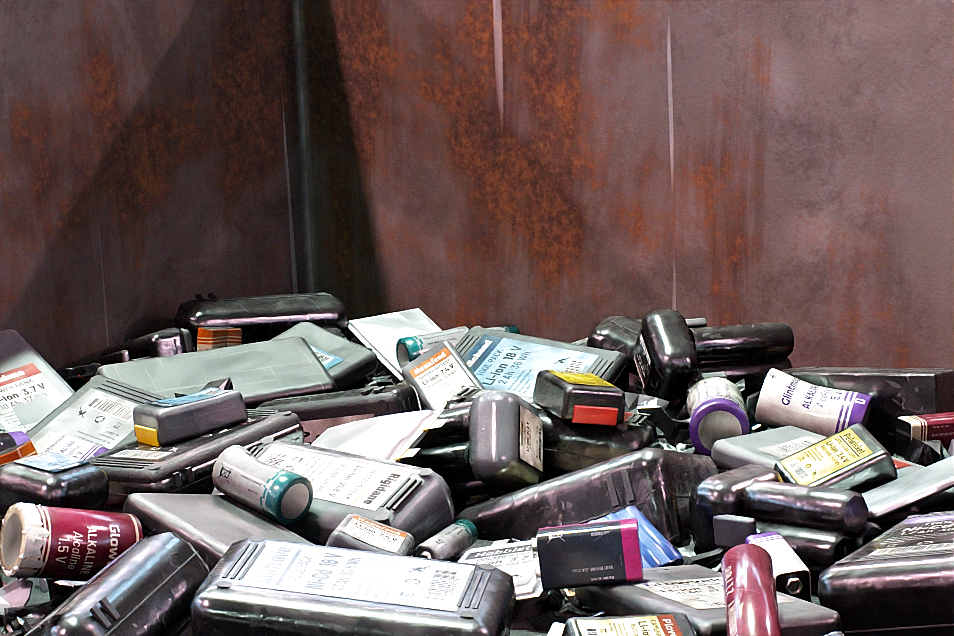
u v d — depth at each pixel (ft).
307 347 4.809
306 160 5.572
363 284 5.546
